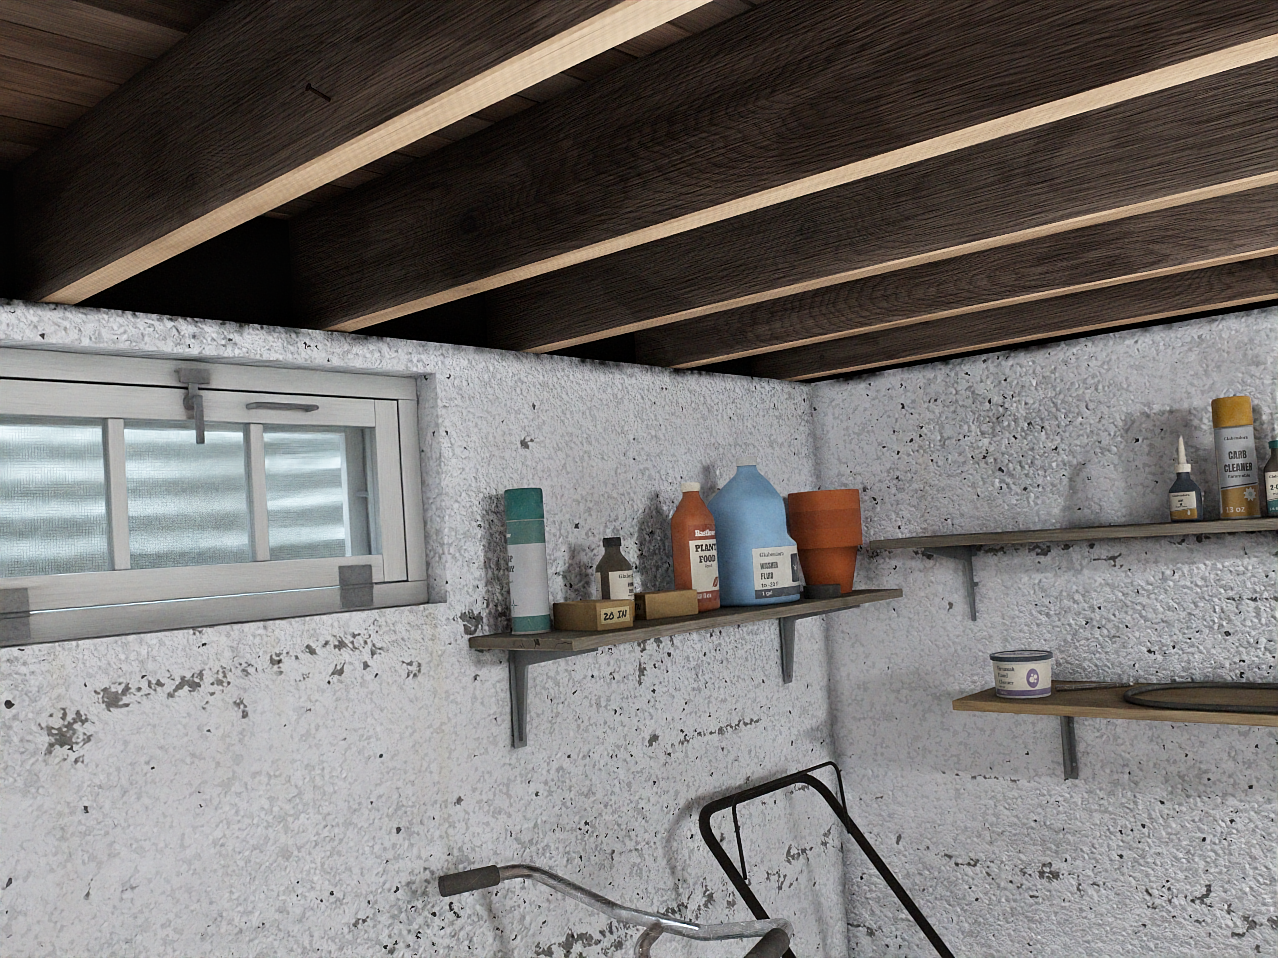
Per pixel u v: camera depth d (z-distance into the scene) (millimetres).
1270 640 2020
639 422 2224
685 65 1229
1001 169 1405
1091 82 934
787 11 1137
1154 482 2158
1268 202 1562
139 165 1215
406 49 888
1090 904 2245
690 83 1224
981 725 2405
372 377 1832
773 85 1151
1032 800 2333
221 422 1644
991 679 2384
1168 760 2148
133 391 1538
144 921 1443
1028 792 2338
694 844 2256
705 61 1210
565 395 2078
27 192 1441
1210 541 2091
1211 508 2093
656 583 2234
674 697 2241
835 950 2591
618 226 1296
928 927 2232
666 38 1227
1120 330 2207
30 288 1433
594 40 777
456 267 1496
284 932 1588
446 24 853
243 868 1550
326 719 1659
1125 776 2202
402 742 1757
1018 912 2348
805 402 2668
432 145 1506
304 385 1737
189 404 1588
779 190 1151
